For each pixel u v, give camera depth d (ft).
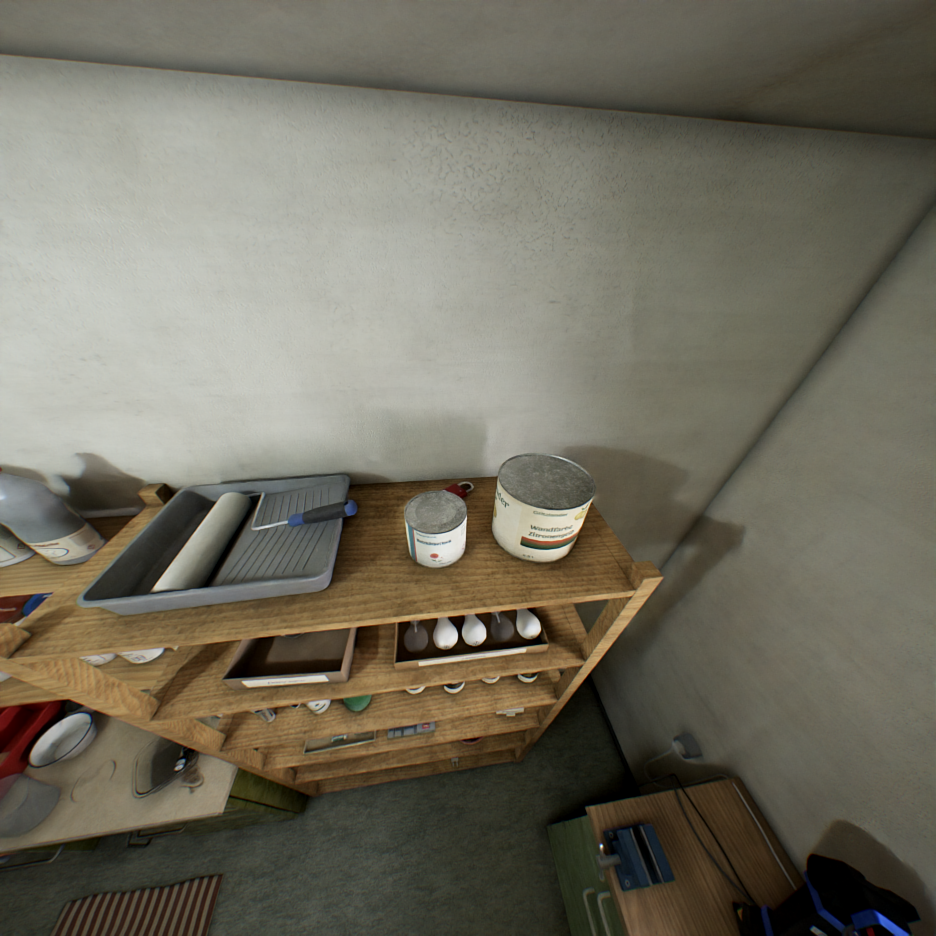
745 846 2.748
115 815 2.852
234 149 1.294
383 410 2.123
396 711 2.918
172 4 0.845
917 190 1.703
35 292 1.501
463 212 1.516
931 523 1.831
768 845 2.756
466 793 4.812
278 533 1.882
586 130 1.391
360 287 1.657
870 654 2.122
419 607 1.630
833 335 2.200
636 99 1.267
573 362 2.079
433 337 1.865
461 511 1.786
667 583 3.937
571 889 3.595
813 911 1.979
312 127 1.283
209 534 1.786
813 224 1.743
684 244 1.724
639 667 4.585
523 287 1.757
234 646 2.435
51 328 1.599
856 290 2.014
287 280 1.598
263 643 2.450
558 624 2.643
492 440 2.397
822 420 2.306
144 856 4.240
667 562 3.916
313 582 1.599
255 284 1.591
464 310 1.793
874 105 1.262
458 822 4.562
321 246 1.529
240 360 1.809
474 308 1.793
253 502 2.246
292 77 1.178
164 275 1.523
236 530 1.979
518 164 1.433
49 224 1.363
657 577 1.679
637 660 4.622
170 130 1.241
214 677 2.254
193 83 1.177
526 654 2.436
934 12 0.802
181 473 2.232
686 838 2.778
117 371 1.763
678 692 3.860
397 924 3.853
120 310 1.588
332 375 1.930
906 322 1.881
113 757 3.178
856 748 2.223
